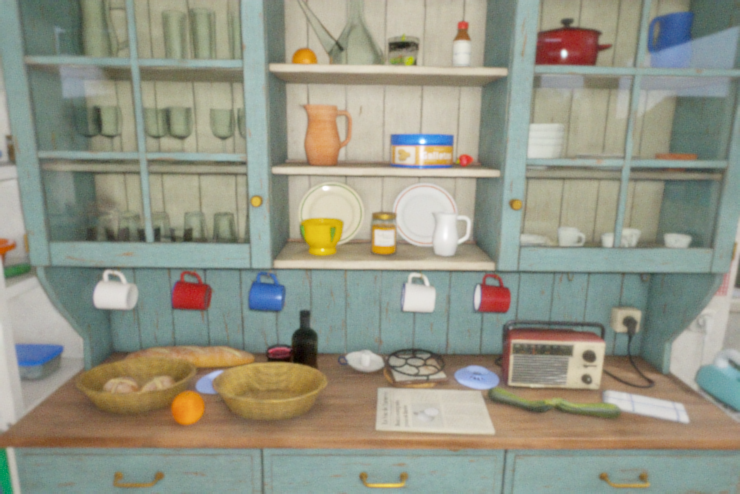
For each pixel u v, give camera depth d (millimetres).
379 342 1636
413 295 1343
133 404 1239
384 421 1228
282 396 1343
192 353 1504
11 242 1357
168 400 1281
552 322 1404
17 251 1547
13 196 1510
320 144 1269
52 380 1461
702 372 1506
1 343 1213
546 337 1393
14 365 1252
